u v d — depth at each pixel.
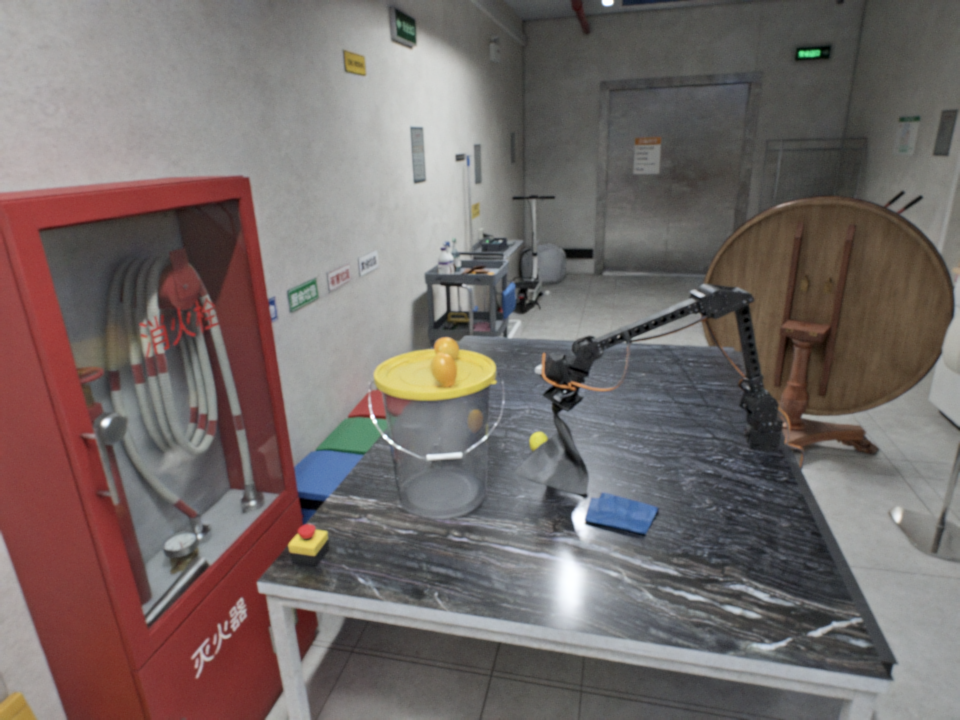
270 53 2.172
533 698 1.934
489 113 5.629
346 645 2.166
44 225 1.074
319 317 2.619
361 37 2.895
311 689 1.996
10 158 1.273
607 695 1.934
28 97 1.305
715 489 1.703
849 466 3.191
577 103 7.212
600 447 1.957
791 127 6.781
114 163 1.532
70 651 1.372
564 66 7.111
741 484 1.722
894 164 5.420
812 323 3.200
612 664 2.048
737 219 7.223
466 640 2.169
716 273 3.492
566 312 6.207
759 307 3.393
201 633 1.545
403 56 3.439
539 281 6.748
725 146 7.078
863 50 6.273
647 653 1.204
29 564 1.301
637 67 6.938
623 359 2.720
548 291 6.928
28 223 1.045
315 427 2.630
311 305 2.546
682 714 1.862
